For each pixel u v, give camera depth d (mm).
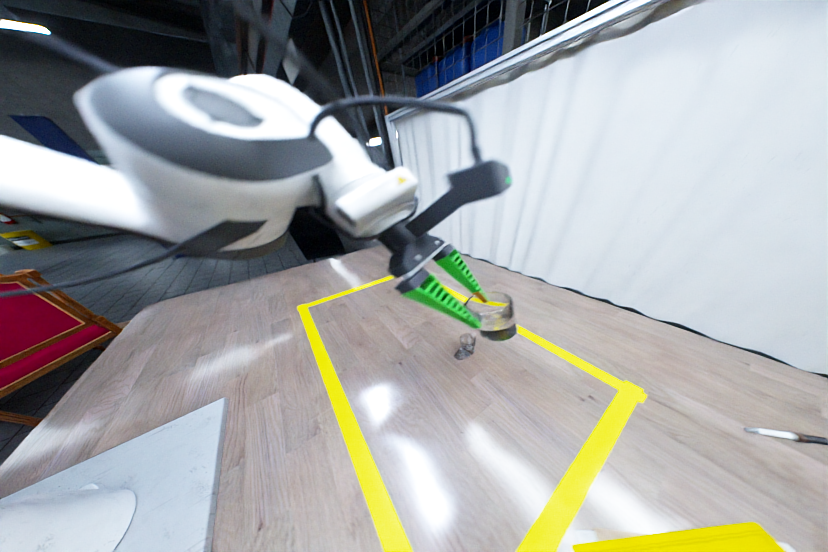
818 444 309
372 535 260
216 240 166
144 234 170
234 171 115
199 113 104
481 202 827
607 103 443
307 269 1042
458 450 333
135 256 3725
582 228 592
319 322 652
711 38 324
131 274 2918
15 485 332
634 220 499
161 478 316
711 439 323
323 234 2385
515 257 829
